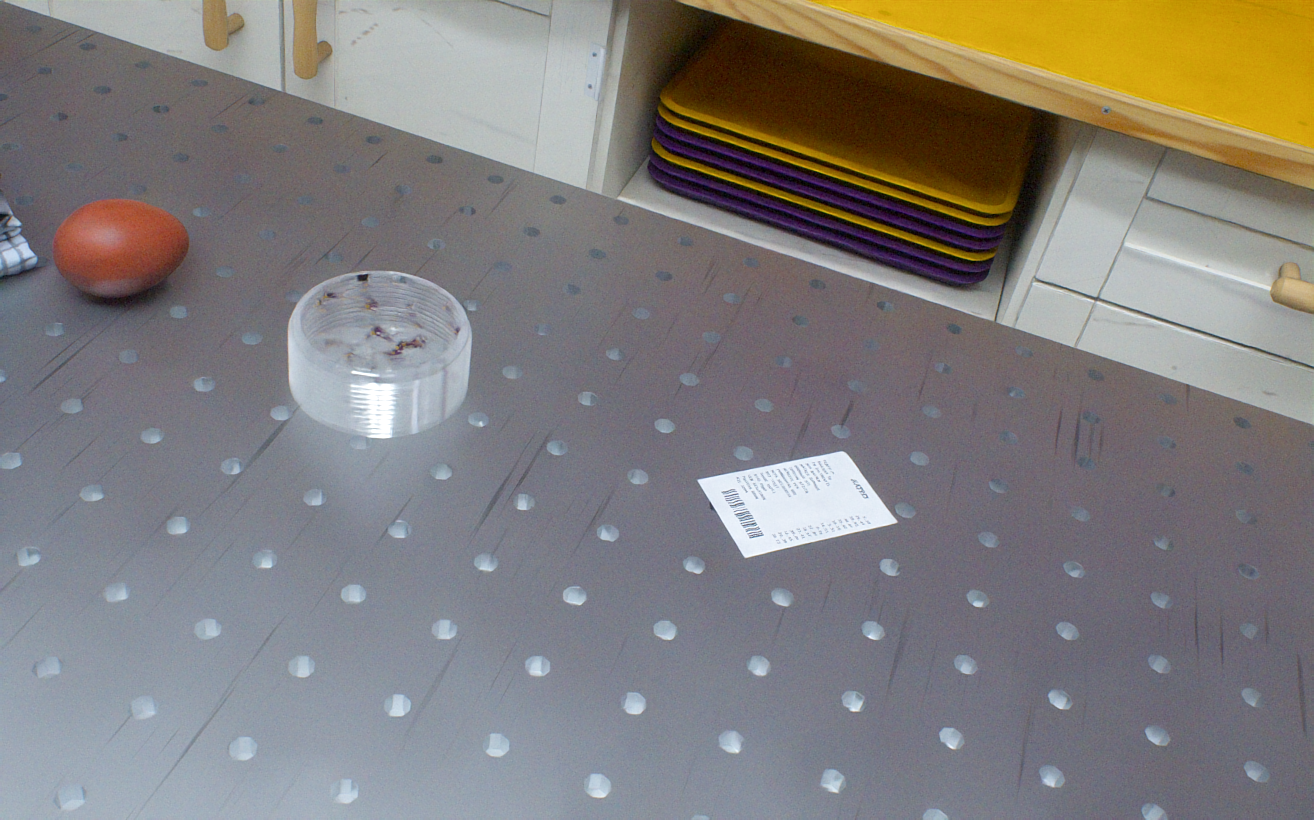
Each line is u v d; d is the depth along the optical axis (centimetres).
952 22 101.6
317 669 61.7
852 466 78.7
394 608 65.1
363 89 122.9
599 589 68.2
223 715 59.0
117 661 60.3
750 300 90.5
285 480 70.7
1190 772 65.0
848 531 74.3
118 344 76.9
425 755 59.0
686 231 96.0
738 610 68.6
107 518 66.7
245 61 124.9
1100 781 63.8
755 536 72.9
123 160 91.7
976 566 73.9
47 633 60.9
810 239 127.2
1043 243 110.0
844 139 127.3
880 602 70.6
